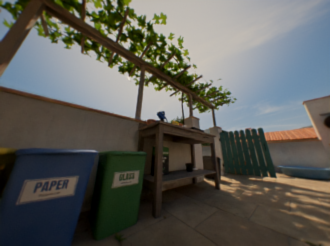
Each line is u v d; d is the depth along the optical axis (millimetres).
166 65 2173
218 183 1584
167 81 2346
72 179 589
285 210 998
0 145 733
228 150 2800
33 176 506
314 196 1365
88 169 645
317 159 2862
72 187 583
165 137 1708
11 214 451
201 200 1192
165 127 1136
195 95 2858
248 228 743
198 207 1029
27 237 465
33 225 480
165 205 1059
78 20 1299
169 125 1151
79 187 601
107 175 702
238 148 2667
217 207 1033
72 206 570
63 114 985
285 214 930
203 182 1981
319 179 2418
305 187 1766
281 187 1743
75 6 1246
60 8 1200
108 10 1225
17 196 468
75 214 574
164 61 2016
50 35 1554
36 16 1089
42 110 903
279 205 1098
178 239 635
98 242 605
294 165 3142
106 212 660
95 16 1452
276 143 3529
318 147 2889
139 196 819
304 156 3037
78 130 1031
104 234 634
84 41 1627
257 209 1009
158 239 633
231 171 2643
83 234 663
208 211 959
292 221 831
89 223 767
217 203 1122
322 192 1526
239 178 2380
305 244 615
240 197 1293
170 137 1782
